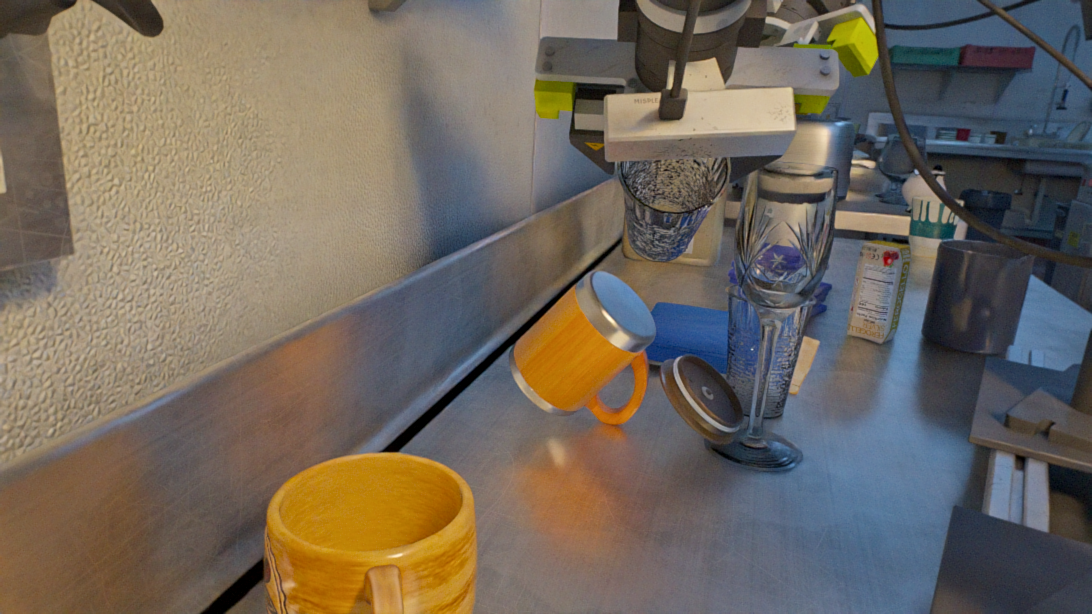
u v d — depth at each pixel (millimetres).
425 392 598
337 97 482
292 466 429
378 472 357
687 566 404
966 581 344
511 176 840
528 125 875
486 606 364
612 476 495
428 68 603
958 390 684
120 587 315
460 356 668
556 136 998
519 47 809
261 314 435
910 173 1693
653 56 382
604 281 539
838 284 1068
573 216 1014
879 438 575
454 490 341
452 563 299
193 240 374
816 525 451
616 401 617
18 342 291
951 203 343
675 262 1141
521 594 375
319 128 467
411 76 577
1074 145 5768
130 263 338
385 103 543
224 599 359
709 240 1118
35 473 269
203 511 360
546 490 473
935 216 1271
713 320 797
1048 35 6134
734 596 382
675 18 349
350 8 483
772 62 406
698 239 1121
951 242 832
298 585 284
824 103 415
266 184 424
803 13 542
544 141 947
